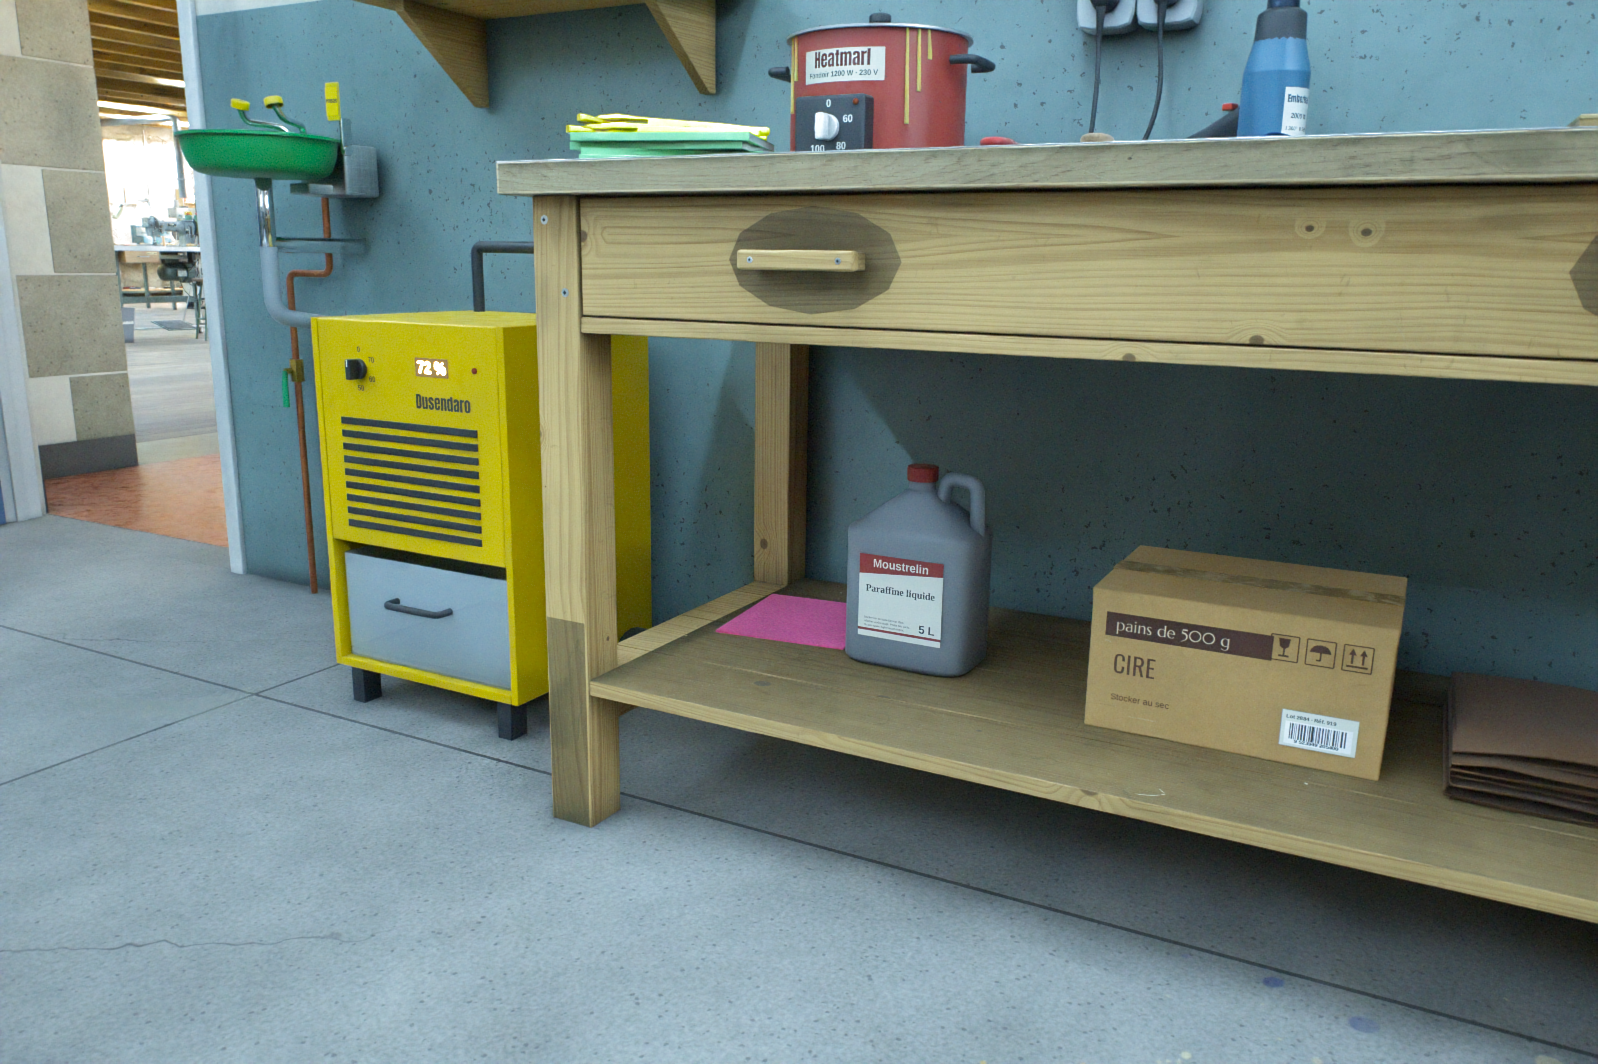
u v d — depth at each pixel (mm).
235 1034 1216
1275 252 1113
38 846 1591
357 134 2504
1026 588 1991
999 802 1765
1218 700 1405
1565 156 967
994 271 1244
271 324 2742
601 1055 1192
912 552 1627
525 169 1463
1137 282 1178
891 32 1496
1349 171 1042
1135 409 1849
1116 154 1131
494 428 1835
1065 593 1961
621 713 1739
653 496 2320
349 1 2444
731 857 1591
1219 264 1139
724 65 2069
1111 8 1701
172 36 10727
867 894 1503
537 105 2272
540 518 1920
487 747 1934
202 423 5516
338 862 1562
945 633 1630
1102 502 1902
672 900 1482
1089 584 1938
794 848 1617
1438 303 1059
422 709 2091
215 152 2183
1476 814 1262
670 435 2274
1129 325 1189
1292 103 1451
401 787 1784
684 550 2310
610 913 1450
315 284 2649
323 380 1994
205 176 2733
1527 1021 1269
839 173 1269
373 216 2527
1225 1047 1219
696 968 1341
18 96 3900
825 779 1834
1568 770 1239
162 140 18707
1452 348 1060
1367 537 1727
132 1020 1235
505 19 2269
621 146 1491
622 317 1515
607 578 1628
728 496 2238
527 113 2287
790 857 1593
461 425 1866
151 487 4010
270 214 2328
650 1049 1202
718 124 1530
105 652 2362
